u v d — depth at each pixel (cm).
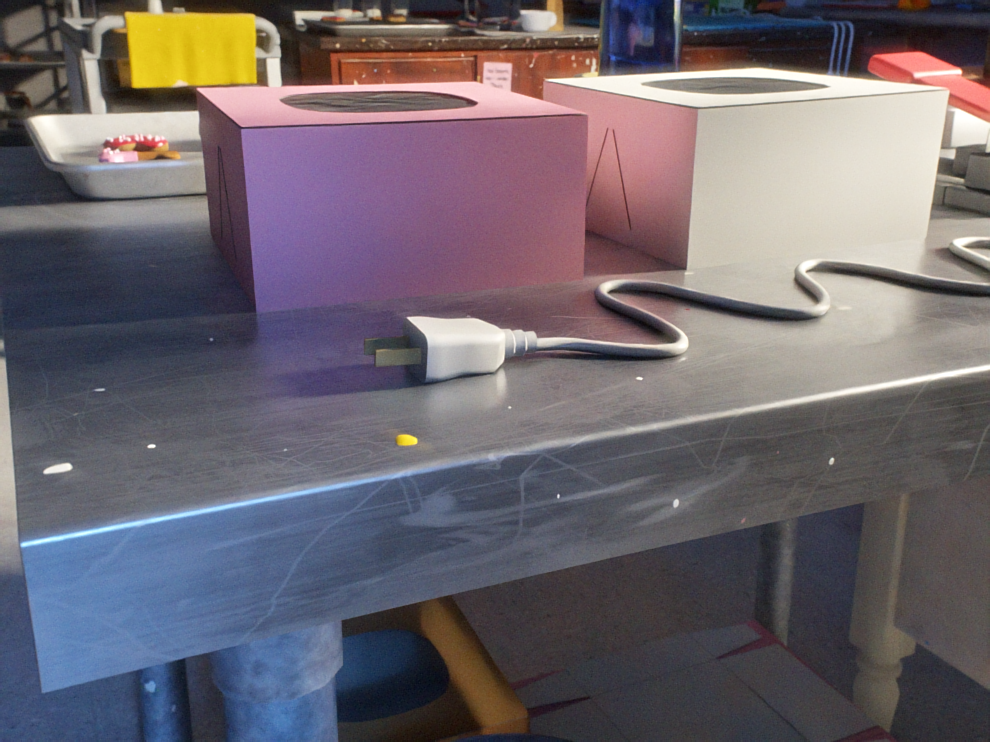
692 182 52.0
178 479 31.3
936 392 39.8
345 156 45.8
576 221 50.5
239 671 38.5
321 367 40.1
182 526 29.7
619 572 202.8
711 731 105.1
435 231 48.2
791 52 321.3
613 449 34.8
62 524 28.8
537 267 50.6
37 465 32.2
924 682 173.2
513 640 182.2
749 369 40.0
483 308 47.2
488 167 48.2
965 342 42.9
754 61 319.1
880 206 57.5
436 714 89.0
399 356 38.2
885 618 146.1
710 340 43.2
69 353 41.4
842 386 38.4
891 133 56.3
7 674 175.0
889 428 39.4
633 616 189.1
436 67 290.3
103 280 51.1
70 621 29.3
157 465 32.2
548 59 298.3
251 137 44.2
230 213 50.6
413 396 37.4
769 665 115.0
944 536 136.3
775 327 44.7
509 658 177.5
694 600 194.0
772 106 52.6
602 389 38.1
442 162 47.3
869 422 38.9
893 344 42.7
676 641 118.8
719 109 51.3
